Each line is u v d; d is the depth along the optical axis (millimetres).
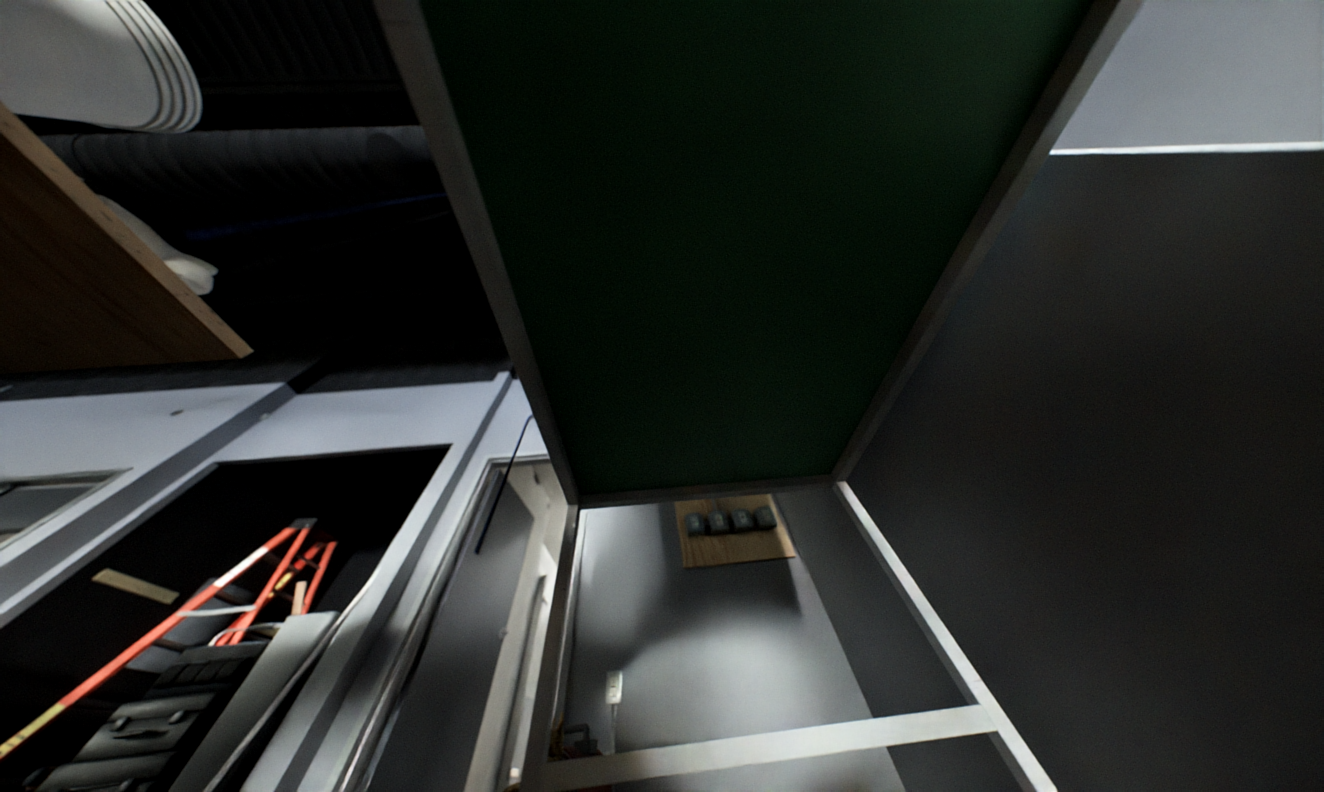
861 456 1098
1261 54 1142
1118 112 1481
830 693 1198
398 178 2435
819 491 1391
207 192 2551
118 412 3053
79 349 681
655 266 598
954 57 448
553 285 604
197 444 2706
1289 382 361
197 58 2686
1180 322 431
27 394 3359
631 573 1893
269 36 2639
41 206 525
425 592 1831
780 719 1147
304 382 3597
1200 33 1258
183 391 3322
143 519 2340
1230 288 393
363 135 2419
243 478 2932
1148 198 449
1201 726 438
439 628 1849
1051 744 613
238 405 3092
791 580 1522
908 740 601
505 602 2566
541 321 649
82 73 570
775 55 431
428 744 1673
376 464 3320
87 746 1407
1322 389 344
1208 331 410
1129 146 1456
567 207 524
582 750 988
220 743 1408
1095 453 522
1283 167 355
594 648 1605
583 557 1978
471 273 3957
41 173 499
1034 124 493
